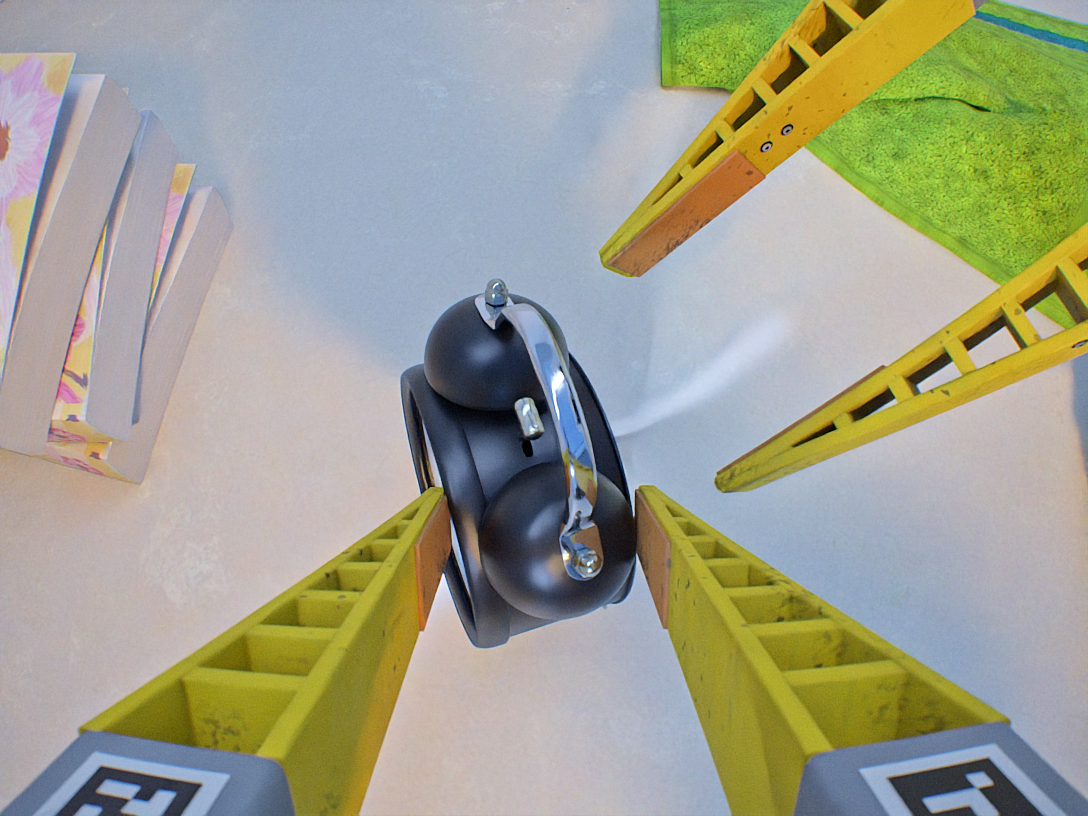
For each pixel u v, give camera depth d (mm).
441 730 226
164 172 257
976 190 293
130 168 235
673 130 320
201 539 252
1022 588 235
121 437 231
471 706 229
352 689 80
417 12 358
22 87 179
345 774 74
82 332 215
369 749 86
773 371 273
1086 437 257
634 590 243
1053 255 102
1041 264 104
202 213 277
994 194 289
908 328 279
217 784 51
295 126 328
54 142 193
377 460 263
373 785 219
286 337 283
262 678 72
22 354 190
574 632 238
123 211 230
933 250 293
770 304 284
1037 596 234
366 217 305
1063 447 256
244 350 282
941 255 292
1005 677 223
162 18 373
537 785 219
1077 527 243
